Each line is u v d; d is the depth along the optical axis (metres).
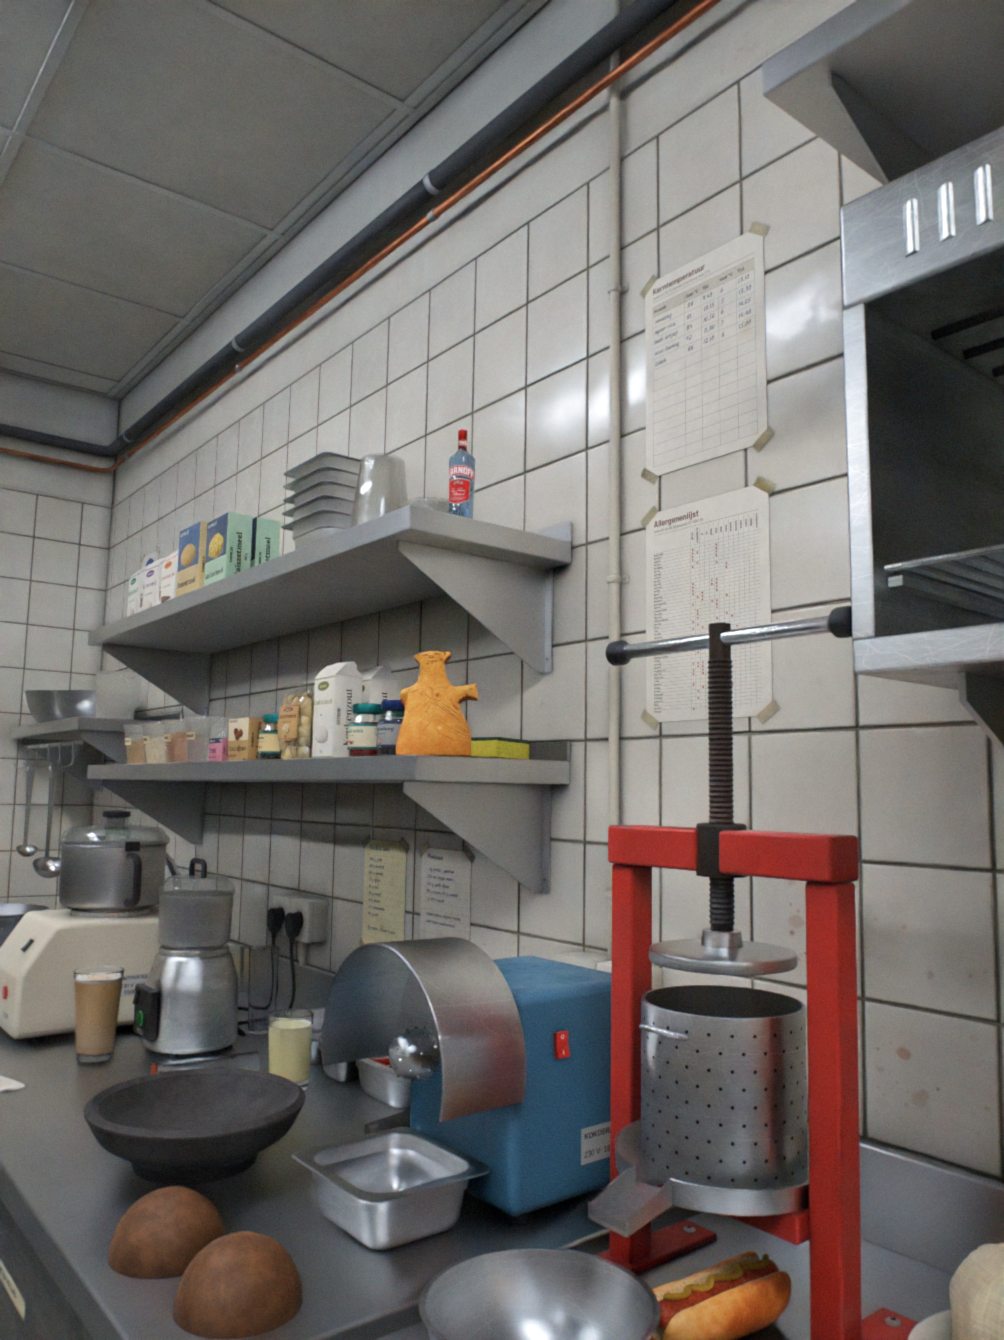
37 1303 1.080
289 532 2.310
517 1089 1.036
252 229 2.423
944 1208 0.967
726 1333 0.812
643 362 1.431
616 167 1.493
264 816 2.284
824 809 1.134
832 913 0.820
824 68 0.870
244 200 2.301
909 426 0.742
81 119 2.018
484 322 1.757
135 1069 1.618
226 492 2.637
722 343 1.313
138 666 2.506
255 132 2.057
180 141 2.088
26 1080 1.541
